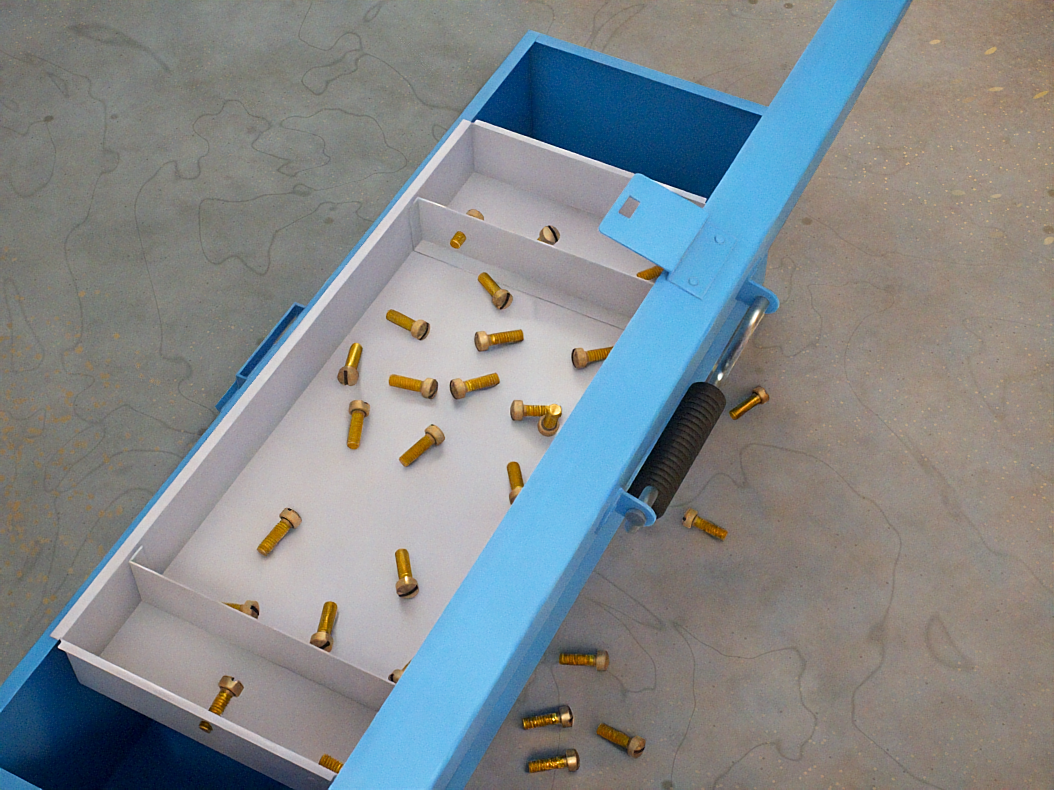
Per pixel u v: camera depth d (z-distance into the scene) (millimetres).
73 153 1107
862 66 726
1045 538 910
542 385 851
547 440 830
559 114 1006
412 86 1142
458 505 807
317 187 1084
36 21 1191
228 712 740
